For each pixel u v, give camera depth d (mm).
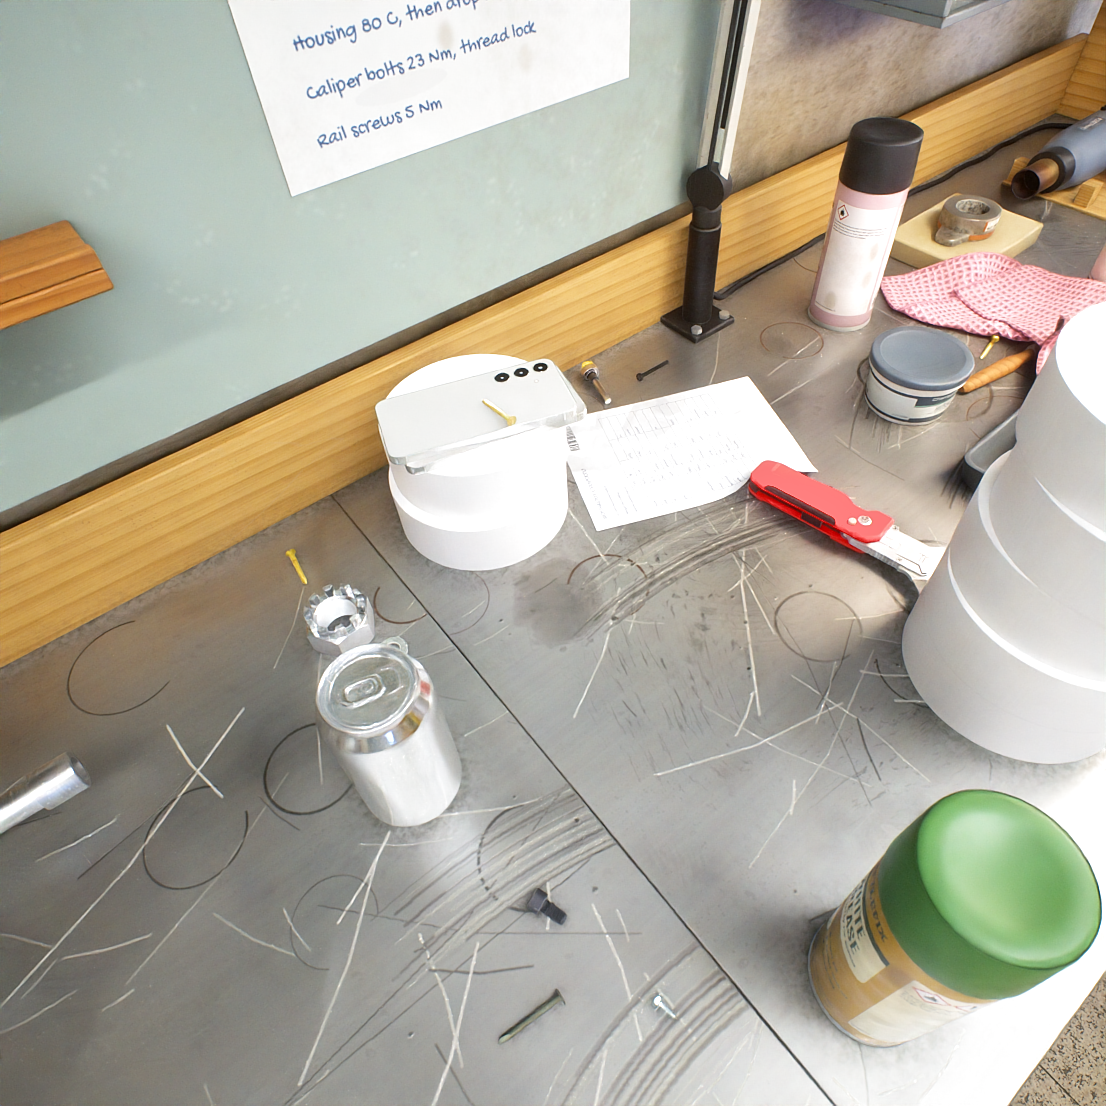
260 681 561
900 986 317
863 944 333
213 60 432
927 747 505
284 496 652
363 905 456
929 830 283
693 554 621
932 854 278
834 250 753
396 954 438
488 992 424
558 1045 406
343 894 461
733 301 856
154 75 419
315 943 444
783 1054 399
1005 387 738
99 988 434
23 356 460
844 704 528
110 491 557
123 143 428
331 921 451
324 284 556
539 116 586
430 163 552
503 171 594
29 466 500
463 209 592
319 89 475
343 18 460
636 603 591
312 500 675
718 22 640
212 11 418
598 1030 410
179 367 524
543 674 554
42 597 566
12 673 576
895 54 871
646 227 783
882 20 823
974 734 500
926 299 835
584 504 663
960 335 795
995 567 427
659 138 675
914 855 280
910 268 883
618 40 589
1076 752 481
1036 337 747
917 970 297
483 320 679
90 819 499
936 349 694
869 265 749
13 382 465
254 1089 400
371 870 469
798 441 702
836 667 547
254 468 616
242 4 424
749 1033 406
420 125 530
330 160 505
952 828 283
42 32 380
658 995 413
